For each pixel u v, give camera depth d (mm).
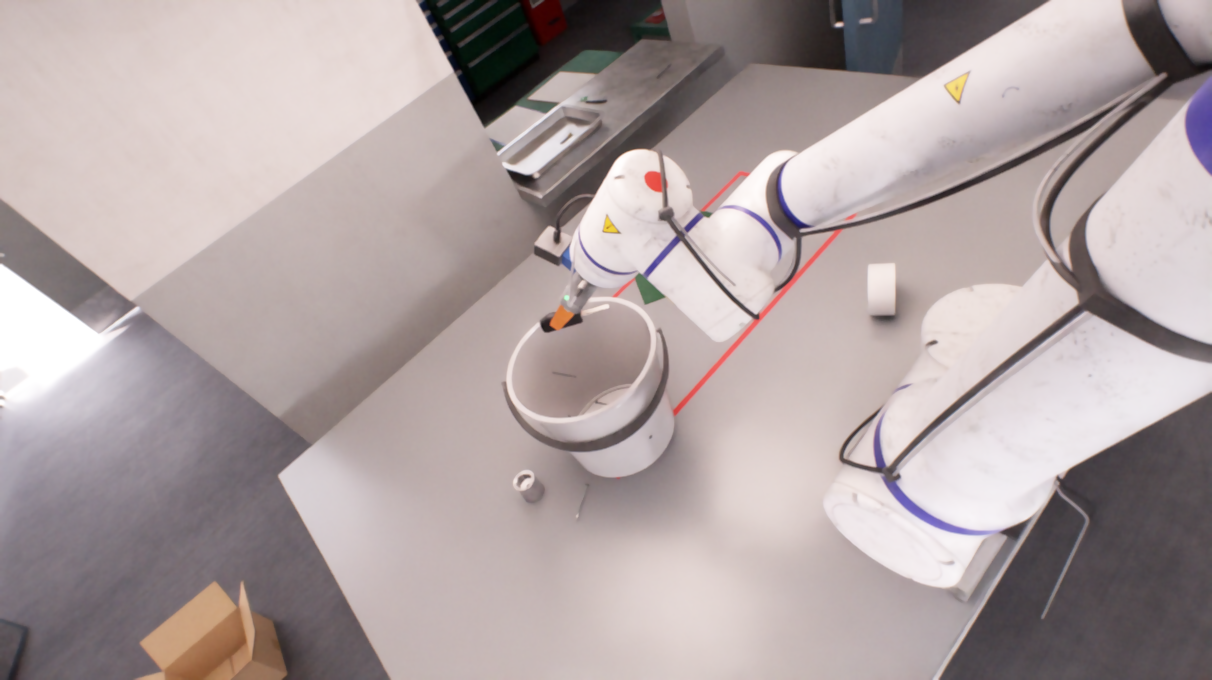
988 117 461
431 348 1619
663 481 1119
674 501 1085
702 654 905
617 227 690
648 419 1010
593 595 1021
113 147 1265
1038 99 429
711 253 679
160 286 1409
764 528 998
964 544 625
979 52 463
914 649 820
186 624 2171
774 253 715
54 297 4351
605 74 2297
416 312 1873
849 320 1216
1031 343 377
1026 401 427
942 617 833
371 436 1470
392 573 1188
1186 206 284
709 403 1198
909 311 1181
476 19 4798
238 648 2286
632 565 1033
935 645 815
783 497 1021
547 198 1878
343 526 1311
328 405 1795
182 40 1274
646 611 974
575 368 1238
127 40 1219
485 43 4917
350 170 1591
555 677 955
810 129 1690
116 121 1253
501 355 1504
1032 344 377
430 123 1685
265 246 1524
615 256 731
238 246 1485
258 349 1605
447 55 4717
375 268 1734
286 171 1493
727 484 1072
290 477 1472
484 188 1869
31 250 4178
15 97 1146
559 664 966
